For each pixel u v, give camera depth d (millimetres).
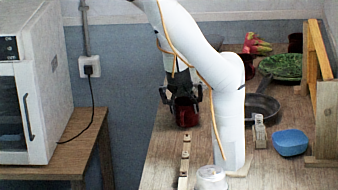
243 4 2821
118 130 3125
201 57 1831
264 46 2773
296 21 2830
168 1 1811
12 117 2593
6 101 2774
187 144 2129
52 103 2696
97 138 2841
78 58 2993
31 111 2519
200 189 1771
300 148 2019
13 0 2764
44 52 2600
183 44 1827
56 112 2750
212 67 1834
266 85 2396
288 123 2229
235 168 1964
